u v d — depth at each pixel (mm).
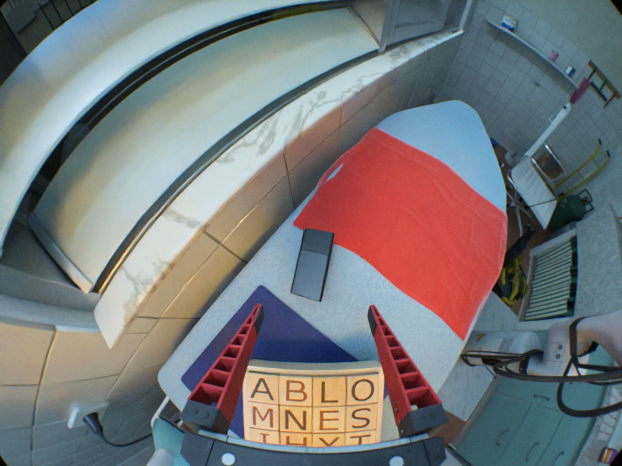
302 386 194
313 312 271
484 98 1371
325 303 275
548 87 702
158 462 112
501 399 586
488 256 283
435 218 318
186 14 1295
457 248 294
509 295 914
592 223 453
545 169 1260
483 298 259
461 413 304
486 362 277
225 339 254
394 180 350
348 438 162
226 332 258
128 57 1182
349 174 357
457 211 321
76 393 104
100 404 149
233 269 353
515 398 501
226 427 72
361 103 362
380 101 438
